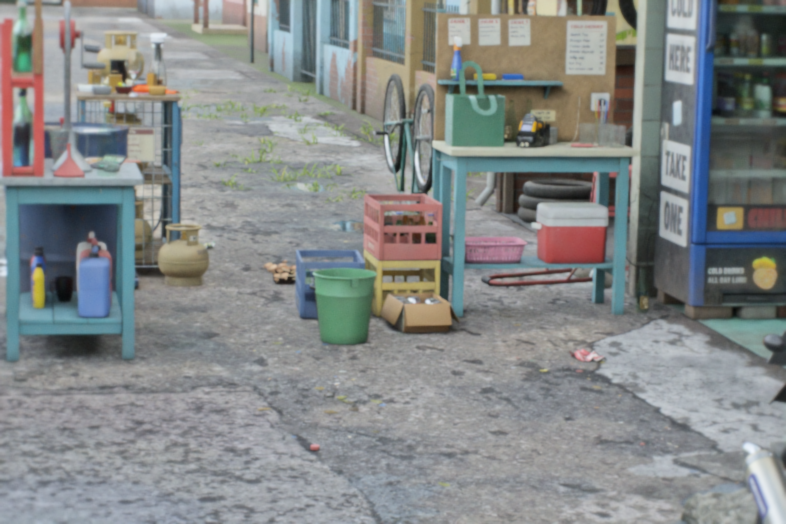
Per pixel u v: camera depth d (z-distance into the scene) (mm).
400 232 9306
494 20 9653
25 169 8045
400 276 10637
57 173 8081
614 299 9552
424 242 9346
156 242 11129
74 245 8917
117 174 8232
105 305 8218
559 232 9535
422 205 9306
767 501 4461
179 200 10398
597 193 9834
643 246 10041
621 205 9487
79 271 8197
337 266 9257
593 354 8411
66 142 8842
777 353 4849
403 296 9253
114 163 8356
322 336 8712
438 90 9656
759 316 9525
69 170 8076
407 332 8989
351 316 8637
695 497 5911
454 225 9379
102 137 8912
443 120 9683
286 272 10301
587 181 13628
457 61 9557
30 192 8072
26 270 8964
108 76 10440
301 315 9273
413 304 8972
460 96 9528
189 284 10157
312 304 9271
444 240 9712
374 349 8571
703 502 5838
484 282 10417
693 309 9466
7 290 8112
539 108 9758
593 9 13339
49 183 8043
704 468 6625
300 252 9636
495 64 9687
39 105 8015
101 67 8885
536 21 9691
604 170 9449
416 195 9704
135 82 10786
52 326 8179
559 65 9743
